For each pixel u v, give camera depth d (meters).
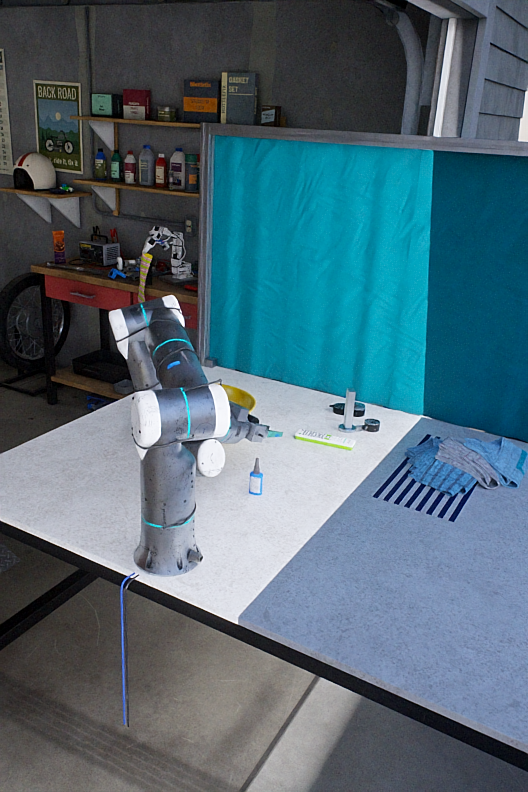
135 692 2.306
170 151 4.151
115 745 2.112
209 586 1.562
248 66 3.755
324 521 1.840
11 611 2.643
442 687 1.318
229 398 2.360
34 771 2.019
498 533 1.830
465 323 2.363
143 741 2.130
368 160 2.371
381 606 1.528
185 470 1.527
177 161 3.981
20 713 2.206
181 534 1.579
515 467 2.099
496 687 1.326
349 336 2.601
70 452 2.133
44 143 4.598
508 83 2.878
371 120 3.519
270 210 2.609
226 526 1.793
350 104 3.547
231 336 2.869
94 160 4.446
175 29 3.902
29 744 2.102
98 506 1.852
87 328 4.913
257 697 2.312
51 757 2.064
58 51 4.334
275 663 2.459
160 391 1.497
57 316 4.849
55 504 1.851
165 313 1.768
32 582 2.809
